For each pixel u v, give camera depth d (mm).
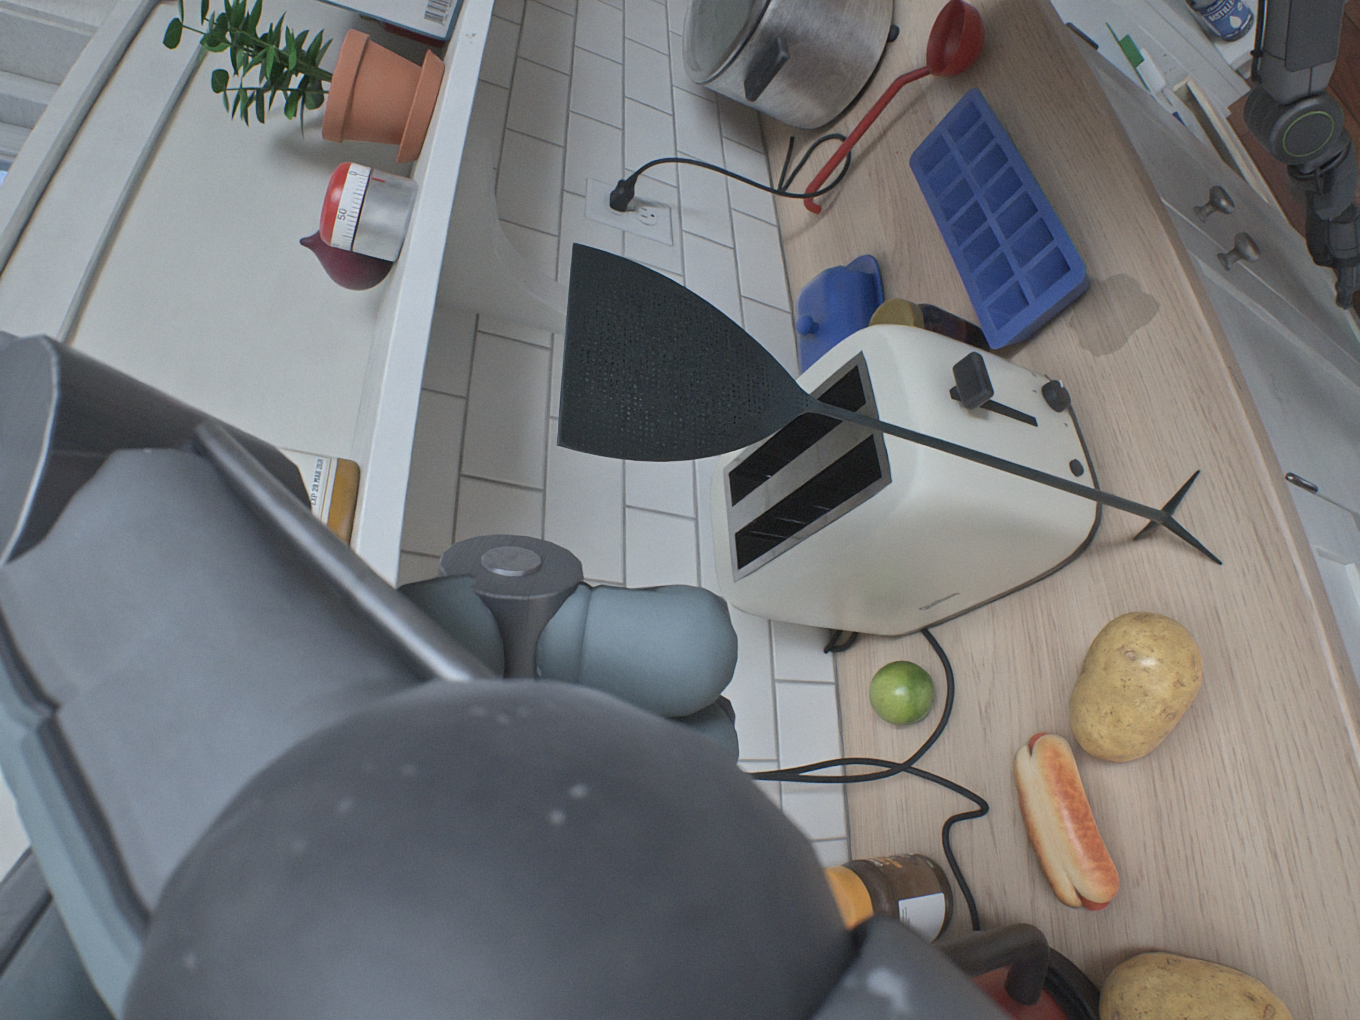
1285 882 344
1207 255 564
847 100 853
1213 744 398
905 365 463
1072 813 444
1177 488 451
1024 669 540
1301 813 346
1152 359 481
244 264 627
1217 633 410
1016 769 491
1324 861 330
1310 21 523
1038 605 540
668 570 700
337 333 645
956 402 458
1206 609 420
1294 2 517
